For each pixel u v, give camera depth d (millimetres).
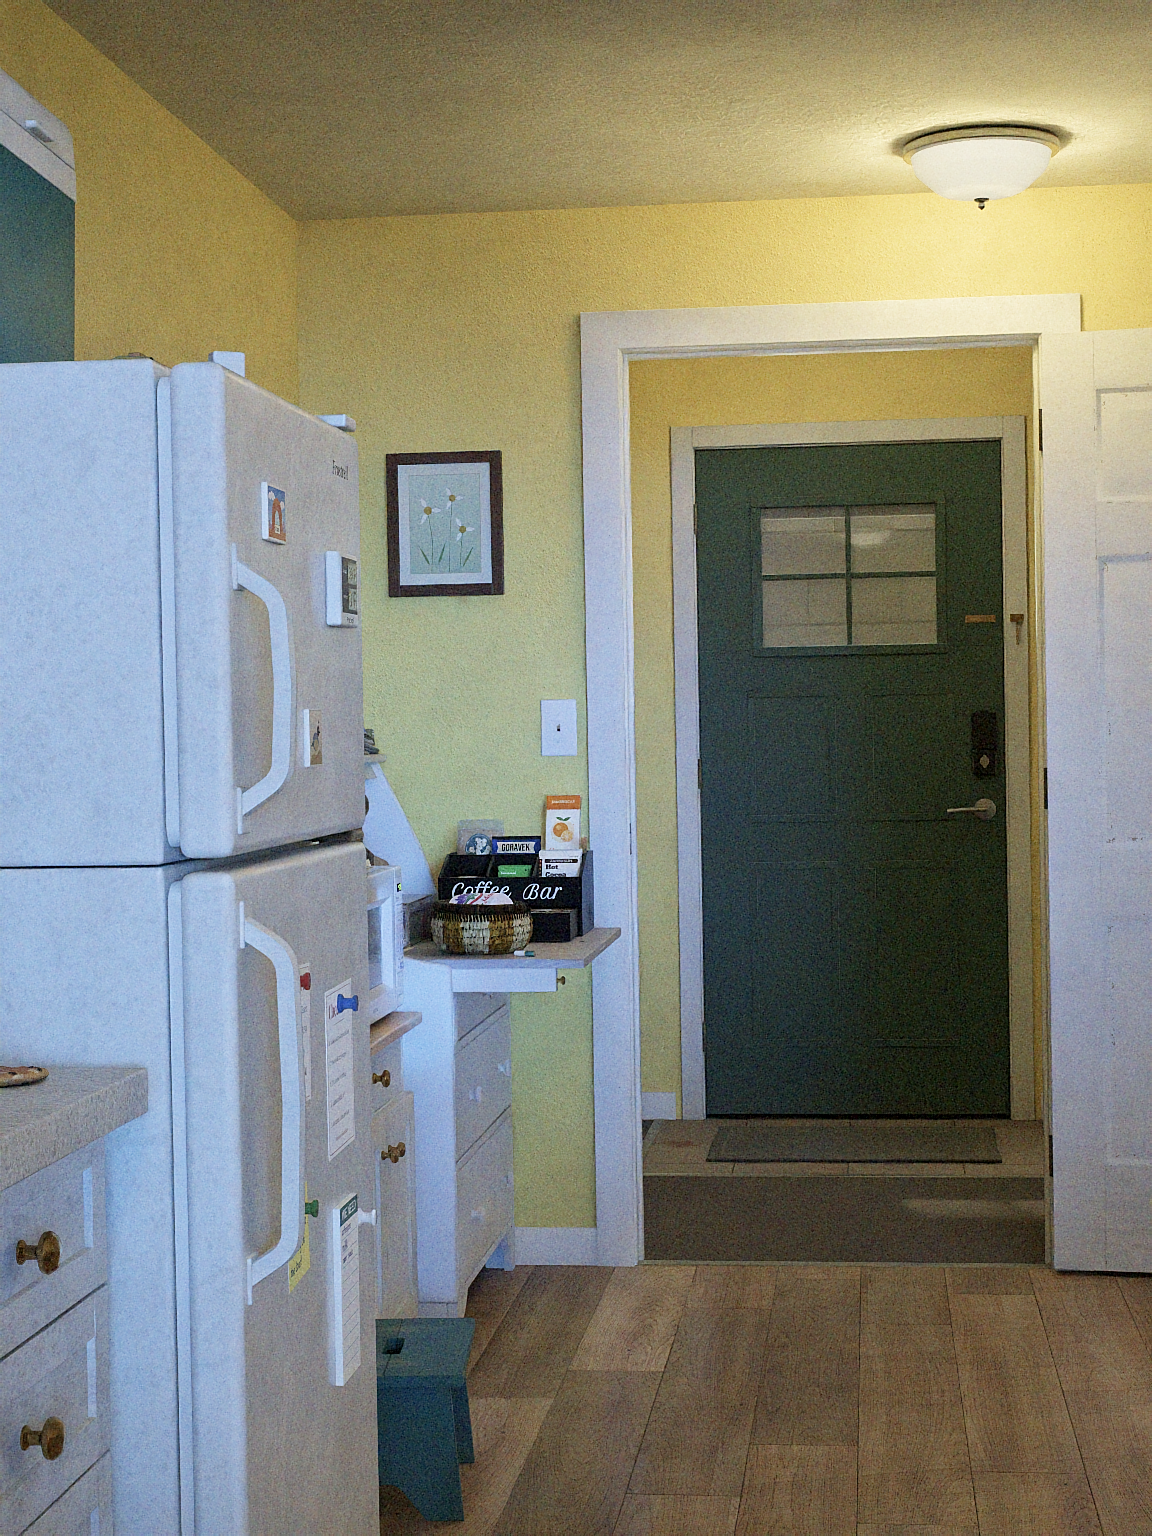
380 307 5482
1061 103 4569
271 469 2399
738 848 7414
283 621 2244
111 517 2234
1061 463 5246
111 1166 2248
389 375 5483
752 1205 6103
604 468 5411
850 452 7346
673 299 5401
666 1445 4093
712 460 7397
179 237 4565
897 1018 7366
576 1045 5464
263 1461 2308
